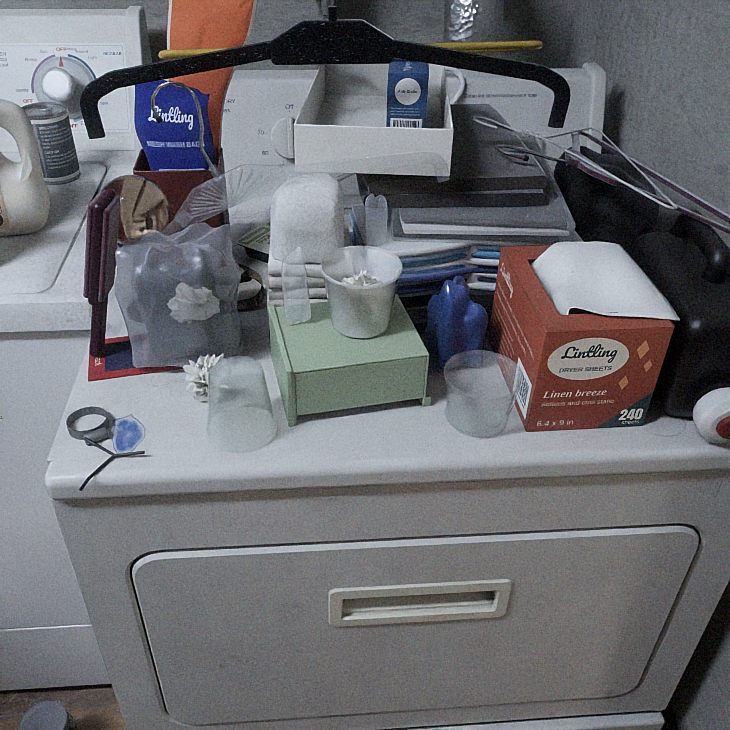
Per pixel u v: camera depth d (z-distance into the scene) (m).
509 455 0.730
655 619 0.915
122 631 0.850
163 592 0.810
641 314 0.701
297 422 0.762
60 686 1.467
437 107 1.003
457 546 0.802
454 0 1.218
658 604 0.896
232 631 0.861
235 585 0.812
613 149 1.017
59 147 1.193
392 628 0.882
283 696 0.952
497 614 0.877
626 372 0.720
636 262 0.831
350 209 1.161
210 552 0.781
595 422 0.756
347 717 1.001
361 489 0.743
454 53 0.772
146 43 1.352
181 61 0.747
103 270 0.758
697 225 0.780
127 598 0.816
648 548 0.830
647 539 0.821
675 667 0.991
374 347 0.751
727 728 0.997
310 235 0.784
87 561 0.775
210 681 0.919
